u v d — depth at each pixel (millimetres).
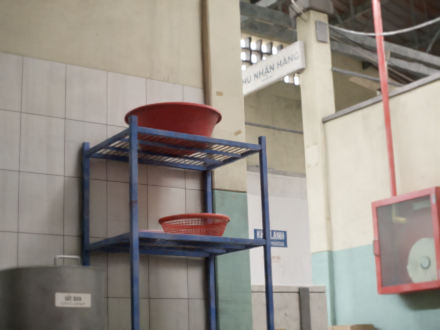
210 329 3450
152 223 3427
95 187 3304
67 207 3211
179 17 3762
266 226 3197
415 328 5295
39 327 2548
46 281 2585
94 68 3432
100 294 2717
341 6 11182
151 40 3639
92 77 3407
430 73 9152
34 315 2558
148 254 3383
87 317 2627
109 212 3317
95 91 3402
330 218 6150
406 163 5534
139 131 2948
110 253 3279
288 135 11265
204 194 3618
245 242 3123
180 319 3404
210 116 3230
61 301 2576
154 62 3623
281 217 7767
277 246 7660
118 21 3556
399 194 5561
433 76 5381
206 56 3774
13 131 3142
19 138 3151
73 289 2611
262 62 6955
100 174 3331
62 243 3164
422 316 5255
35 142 3189
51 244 3135
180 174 3565
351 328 5471
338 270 6010
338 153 6150
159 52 3651
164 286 3394
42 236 3120
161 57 3651
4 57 3185
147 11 3661
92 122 3361
